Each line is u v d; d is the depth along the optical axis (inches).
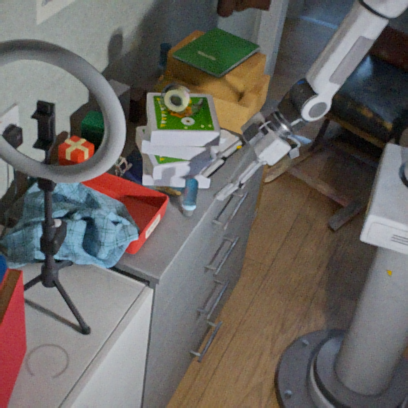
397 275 72.91
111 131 44.68
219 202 72.31
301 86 60.16
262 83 78.57
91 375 52.05
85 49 68.55
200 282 77.35
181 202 67.32
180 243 63.17
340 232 114.63
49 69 63.66
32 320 55.06
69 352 53.23
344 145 132.97
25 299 56.51
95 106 74.94
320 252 110.62
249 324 98.27
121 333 55.16
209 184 69.79
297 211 117.33
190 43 76.77
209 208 67.22
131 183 65.63
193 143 65.99
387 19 55.90
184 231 64.39
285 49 158.02
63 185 64.21
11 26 56.10
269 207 117.28
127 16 74.57
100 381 54.20
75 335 54.44
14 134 59.30
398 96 116.78
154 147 66.51
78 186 65.00
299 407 87.13
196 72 75.53
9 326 46.29
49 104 44.95
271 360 94.16
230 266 90.74
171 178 68.07
